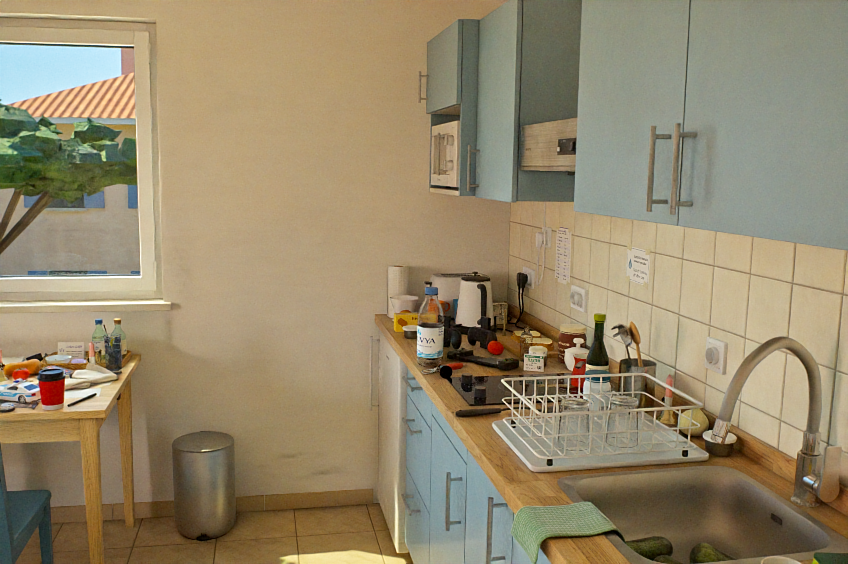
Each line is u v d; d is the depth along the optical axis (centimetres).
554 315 306.0
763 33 124.7
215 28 323.6
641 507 169.8
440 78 316.6
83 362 310.6
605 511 168.0
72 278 333.9
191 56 323.3
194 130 327.7
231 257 338.1
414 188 349.4
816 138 113.1
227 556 313.5
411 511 275.2
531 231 331.2
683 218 150.0
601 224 262.4
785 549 151.9
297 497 358.3
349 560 312.4
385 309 354.7
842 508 150.4
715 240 196.2
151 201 335.8
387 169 345.9
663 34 156.3
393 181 347.2
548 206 310.9
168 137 326.1
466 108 292.4
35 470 334.5
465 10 342.7
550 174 255.4
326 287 348.0
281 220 340.0
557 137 219.2
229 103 328.9
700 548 149.0
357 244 348.0
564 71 251.4
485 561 194.1
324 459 359.1
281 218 339.9
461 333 312.9
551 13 247.9
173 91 323.9
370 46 336.9
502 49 261.2
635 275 238.6
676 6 151.1
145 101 329.5
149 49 326.0
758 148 126.7
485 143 282.8
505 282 364.0
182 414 343.5
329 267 347.0
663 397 207.5
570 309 290.2
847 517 148.7
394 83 341.2
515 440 189.5
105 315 331.2
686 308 209.9
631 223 240.9
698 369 204.4
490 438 191.6
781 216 121.3
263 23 327.0
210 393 344.6
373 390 359.0
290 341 348.3
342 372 354.9
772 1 122.3
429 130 347.1
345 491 362.4
